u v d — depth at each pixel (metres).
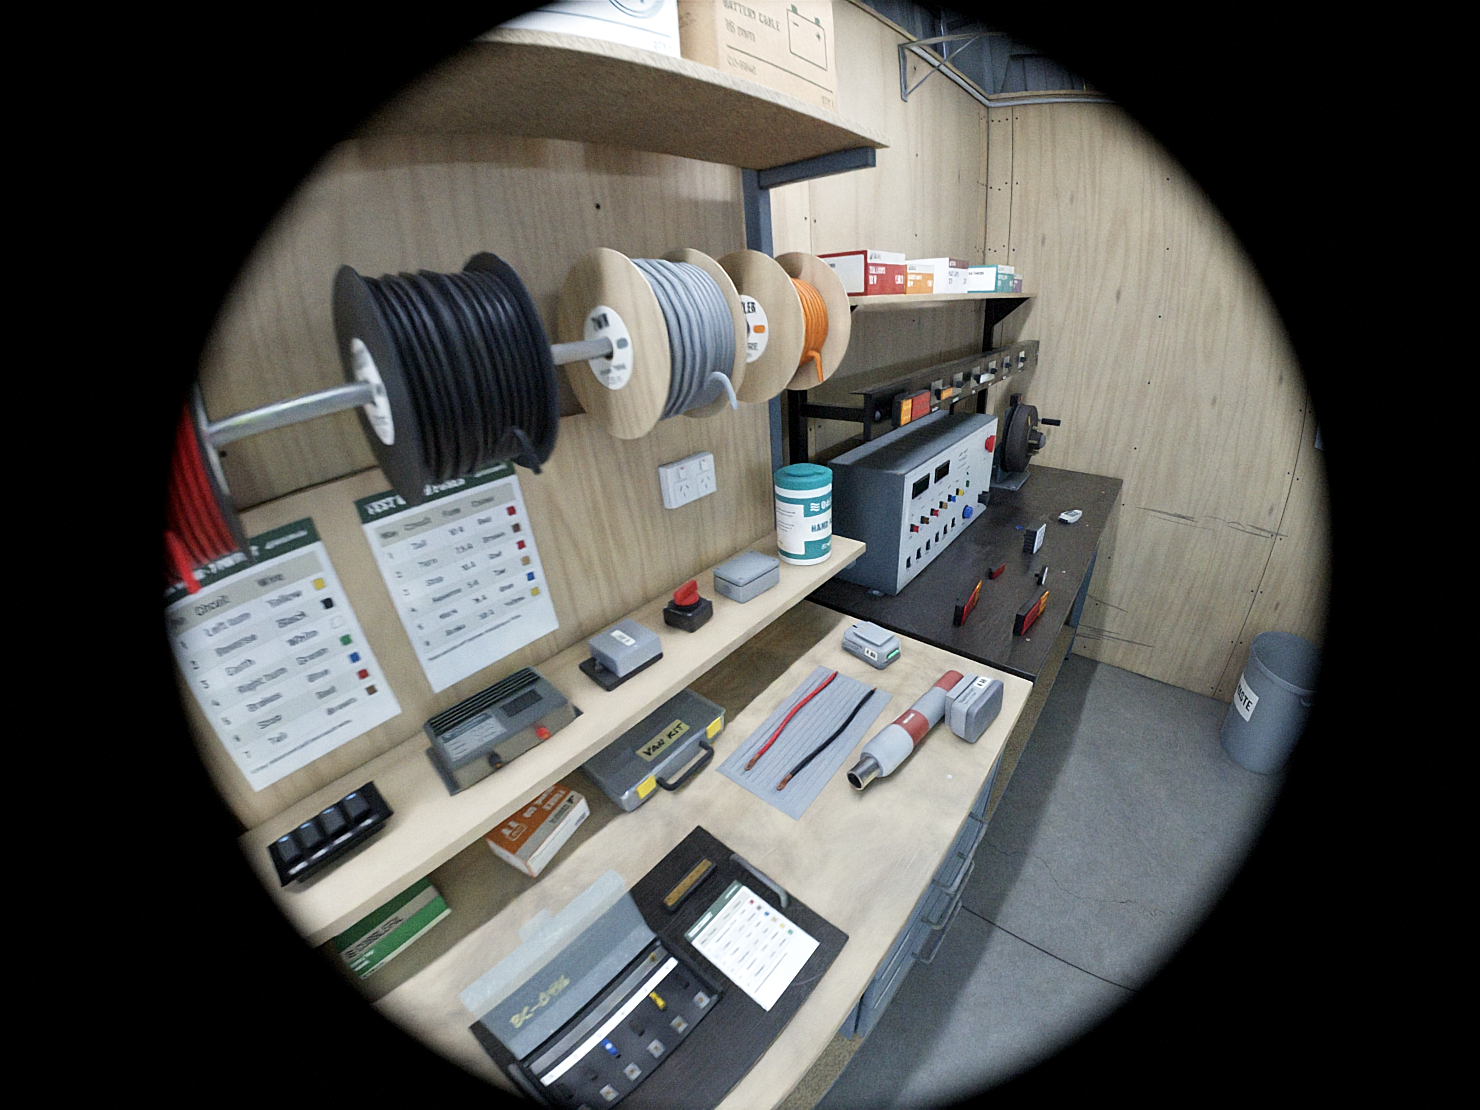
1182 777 1.704
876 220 1.351
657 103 0.541
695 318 0.586
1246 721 1.644
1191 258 1.528
